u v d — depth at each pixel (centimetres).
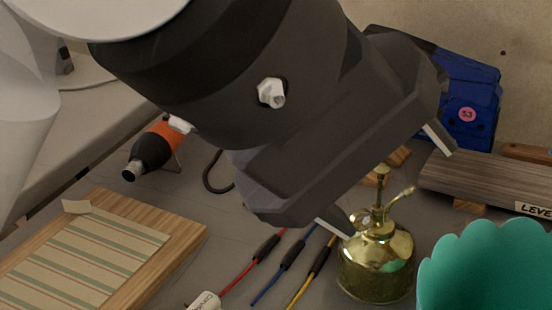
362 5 99.5
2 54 27.4
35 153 26.0
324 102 29.8
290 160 32.1
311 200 34.3
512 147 89.9
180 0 20.2
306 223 35.4
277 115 27.3
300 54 26.2
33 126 24.4
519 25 90.4
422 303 60.8
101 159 150.5
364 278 69.0
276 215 34.6
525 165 83.9
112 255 75.4
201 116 27.0
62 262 74.8
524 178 81.8
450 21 94.4
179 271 75.6
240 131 27.8
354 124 32.3
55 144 97.3
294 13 25.5
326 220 38.1
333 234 79.6
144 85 25.6
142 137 86.7
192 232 78.1
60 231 79.0
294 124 28.0
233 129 27.7
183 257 76.3
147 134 87.0
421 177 83.4
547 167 83.3
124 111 104.1
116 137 102.6
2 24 27.2
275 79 26.2
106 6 19.2
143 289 71.2
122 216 80.9
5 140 23.8
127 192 87.6
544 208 77.5
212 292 72.8
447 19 94.5
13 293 71.5
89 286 71.7
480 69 85.9
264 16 24.4
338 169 33.6
